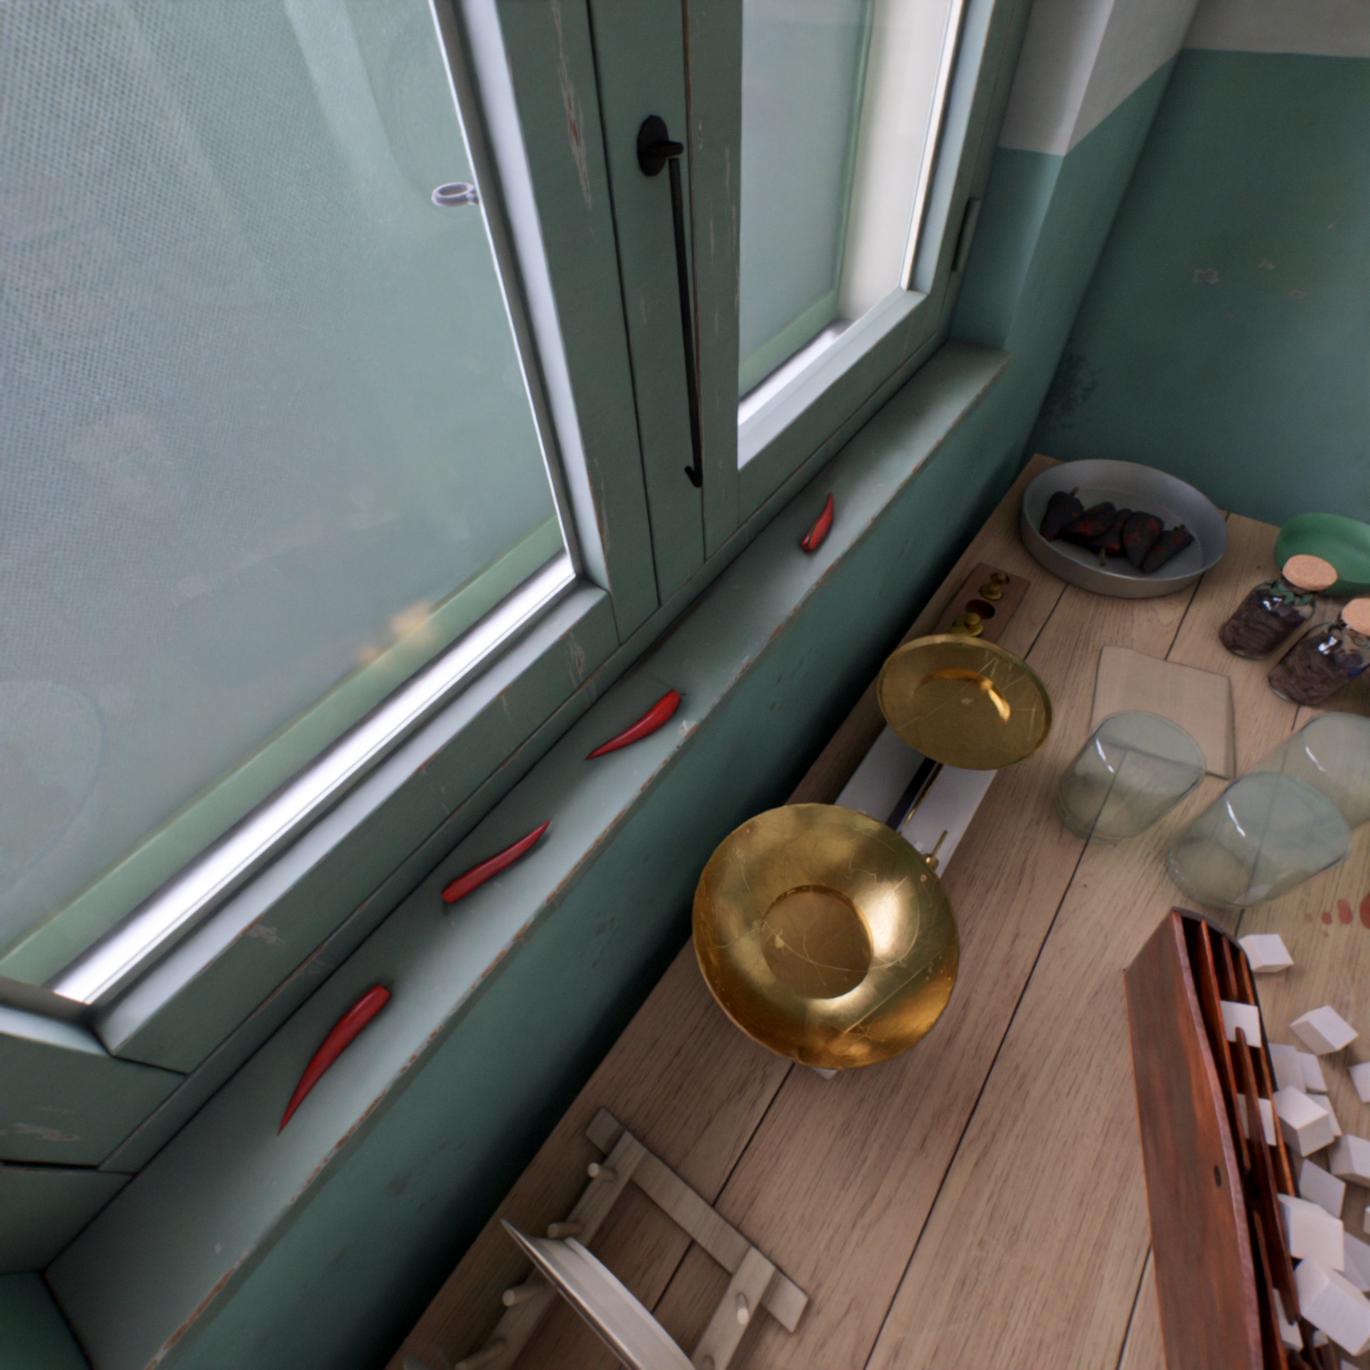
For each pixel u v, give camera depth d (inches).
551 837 16.97
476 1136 20.84
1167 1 25.79
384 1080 13.96
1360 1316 15.09
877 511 23.65
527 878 16.37
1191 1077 18.09
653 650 20.44
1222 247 34.68
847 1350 19.45
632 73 11.18
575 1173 22.30
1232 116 31.59
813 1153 22.23
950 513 36.50
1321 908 25.86
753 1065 23.84
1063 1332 19.42
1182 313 37.36
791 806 22.56
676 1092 23.49
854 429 26.27
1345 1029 22.54
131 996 12.19
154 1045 12.29
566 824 17.16
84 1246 12.64
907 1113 22.73
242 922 12.88
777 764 30.55
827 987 21.10
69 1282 12.34
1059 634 34.54
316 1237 15.42
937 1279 20.23
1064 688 32.55
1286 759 29.65
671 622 21.14
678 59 11.80
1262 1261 15.59
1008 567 37.58
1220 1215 15.97
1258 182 32.46
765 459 21.35
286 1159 13.24
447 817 16.47
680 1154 22.43
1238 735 30.48
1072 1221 20.84
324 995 15.03
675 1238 21.16
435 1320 20.37
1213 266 35.35
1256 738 30.33
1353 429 36.31
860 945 21.79
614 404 14.46
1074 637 34.36
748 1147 22.44
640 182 12.33
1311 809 28.22
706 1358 18.32
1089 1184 21.35
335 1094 13.86
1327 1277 15.46
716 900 21.59
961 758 25.07
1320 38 28.73
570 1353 19.76
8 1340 11.02
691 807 23.34
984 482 40.50
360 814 14.12
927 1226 20.98
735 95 13.27
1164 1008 20.39
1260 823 27.99
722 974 20.23
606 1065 24.12
